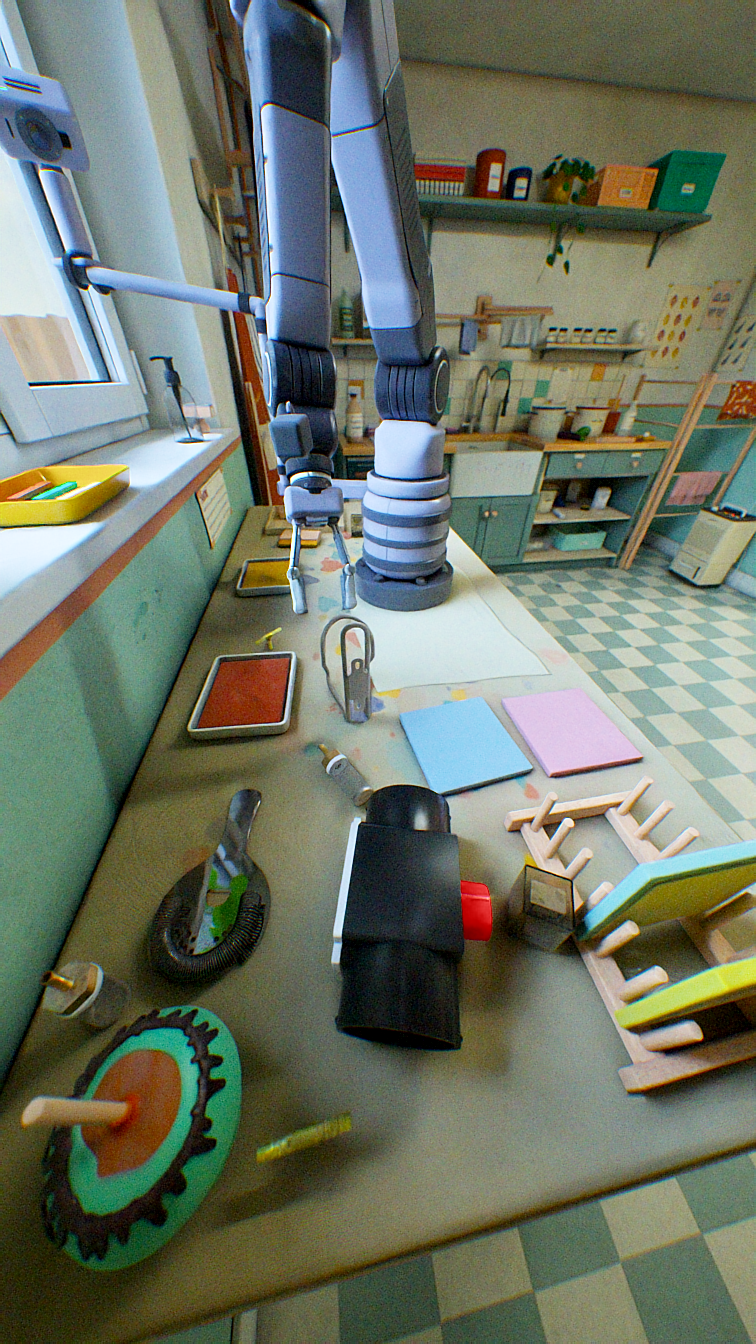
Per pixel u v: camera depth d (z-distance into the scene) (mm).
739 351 2515
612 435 2603
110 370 797
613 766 421
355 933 230
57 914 295
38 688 297
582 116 1874
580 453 2329
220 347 1062
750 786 1384
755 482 2496
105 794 367
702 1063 225
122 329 831
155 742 444
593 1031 251
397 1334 590
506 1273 631
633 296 2355
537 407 2419
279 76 237
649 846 336
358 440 2201
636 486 2630
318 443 330
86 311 736
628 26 1519
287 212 268
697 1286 623
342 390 2406
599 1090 230
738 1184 702
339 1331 592
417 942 227
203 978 267
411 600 674
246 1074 234
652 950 286
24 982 260
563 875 304
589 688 525
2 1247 188
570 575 2835
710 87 1836
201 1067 189
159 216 741
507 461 2270
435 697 509
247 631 636
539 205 1884
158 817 369
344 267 2069
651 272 2296
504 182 1969
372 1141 214
